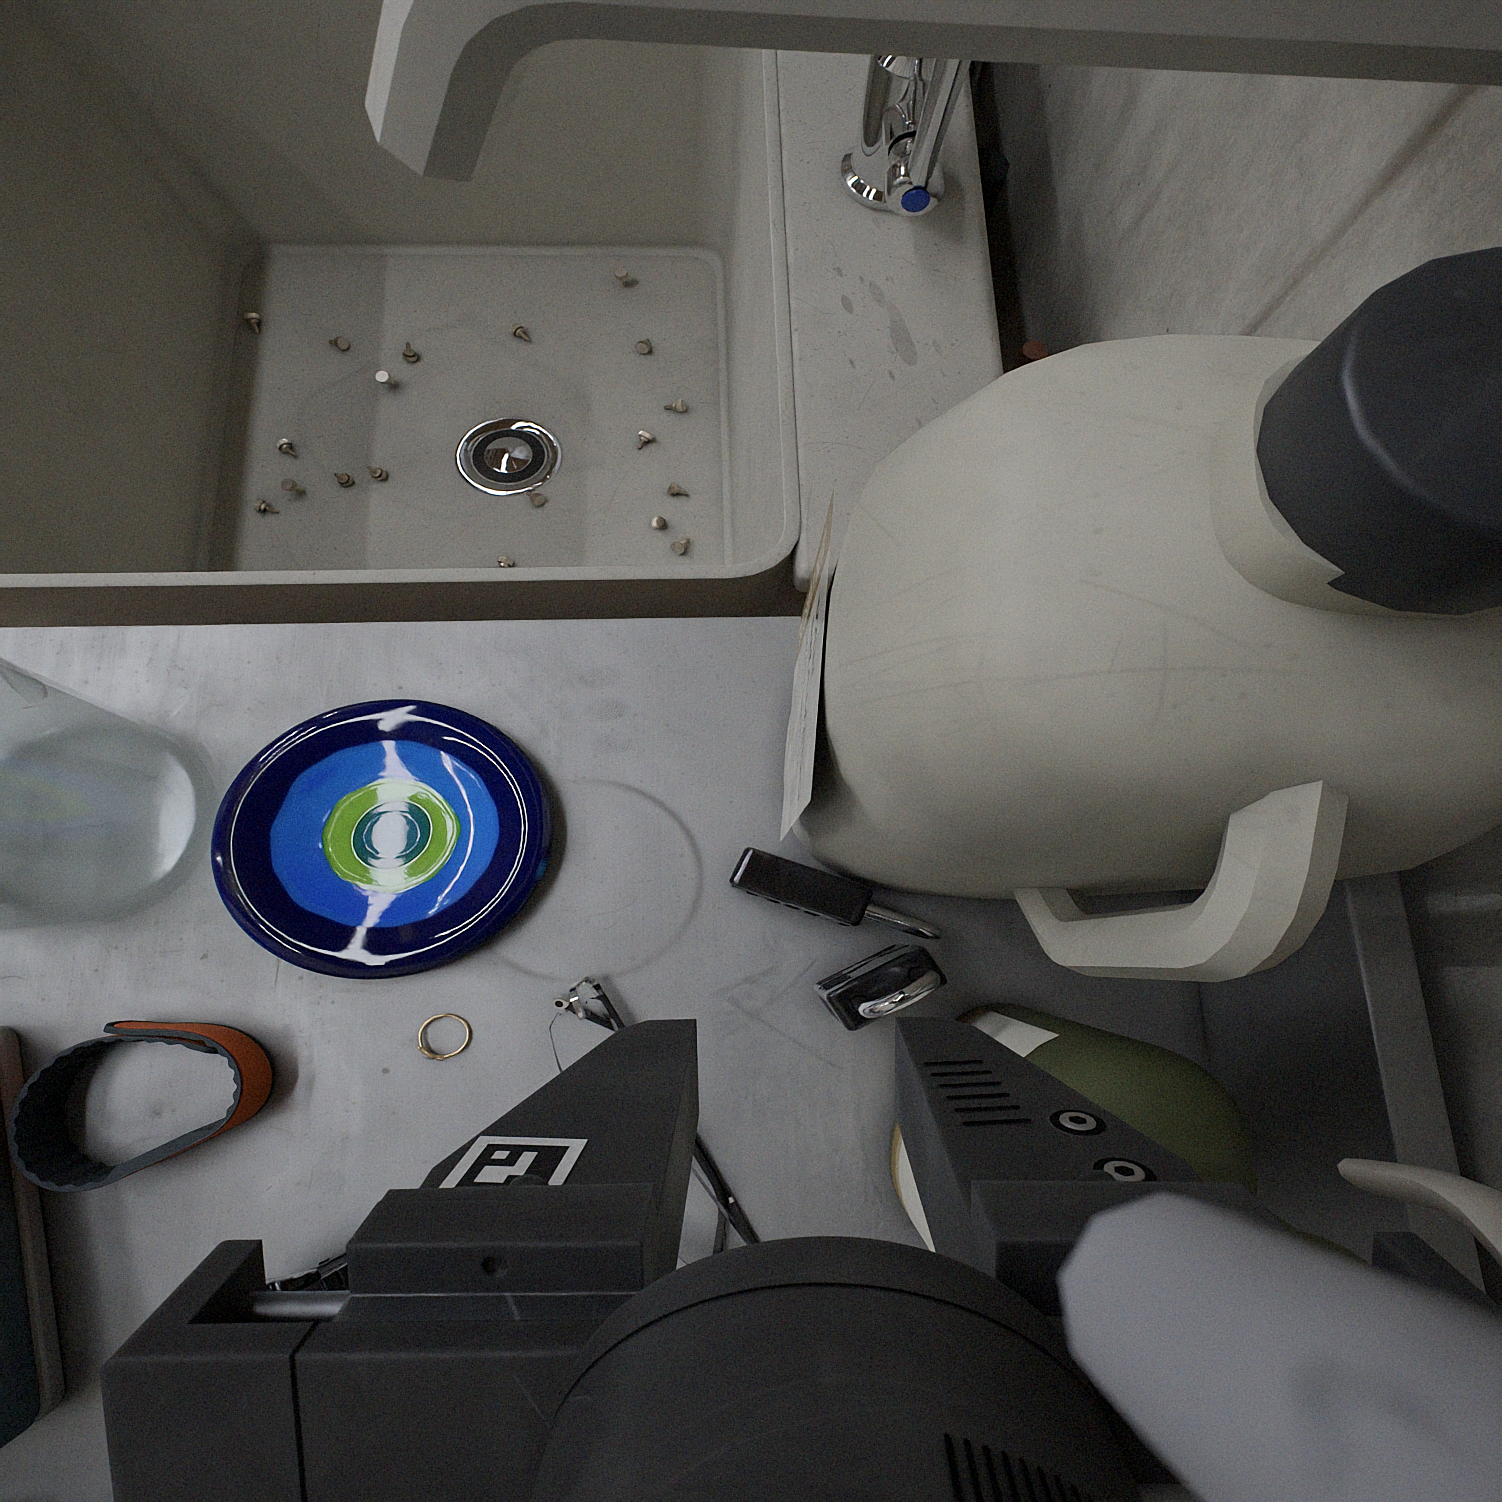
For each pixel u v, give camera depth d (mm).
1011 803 168
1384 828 159
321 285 831
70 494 626
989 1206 113
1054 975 365
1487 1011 263
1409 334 110
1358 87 306
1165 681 141
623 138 738
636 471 797
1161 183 438
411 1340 99
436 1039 352
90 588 436
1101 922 210
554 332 827
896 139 439
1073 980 365
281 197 786
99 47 655
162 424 725
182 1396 98
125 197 696
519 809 361
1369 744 142
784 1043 356
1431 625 136
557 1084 161
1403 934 274
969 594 154
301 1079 347
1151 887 229
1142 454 145
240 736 377
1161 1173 131
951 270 490
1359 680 138
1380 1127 264
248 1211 335
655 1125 146
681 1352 83
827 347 476
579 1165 134
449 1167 135
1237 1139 217
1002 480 154
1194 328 411
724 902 368
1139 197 460
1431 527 109
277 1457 98
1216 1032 352
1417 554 114
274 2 631
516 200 794
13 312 586
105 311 668
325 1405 98
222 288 815
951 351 478
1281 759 144
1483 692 139
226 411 798
